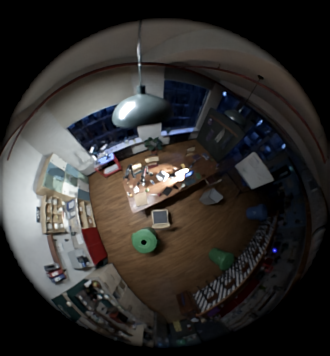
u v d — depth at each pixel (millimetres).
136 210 1673
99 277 753
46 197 714
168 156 3297
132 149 2856
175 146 3598
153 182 1912
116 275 1219
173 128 2876
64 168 1310
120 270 1459
